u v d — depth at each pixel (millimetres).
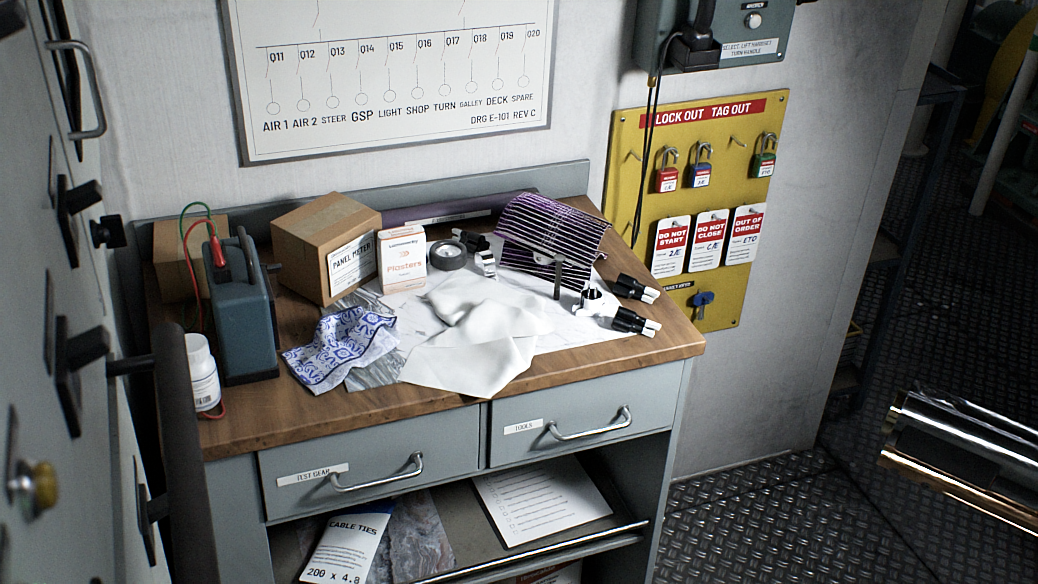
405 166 1657
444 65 1569
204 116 1488
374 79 1540
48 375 597
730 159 1884
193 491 822
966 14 3805
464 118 1635
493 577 1683
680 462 2386
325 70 1504
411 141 1624
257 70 1468
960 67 4196
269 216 1604
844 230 2126
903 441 2112
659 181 1816
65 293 736
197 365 1252
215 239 1266
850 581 2209
